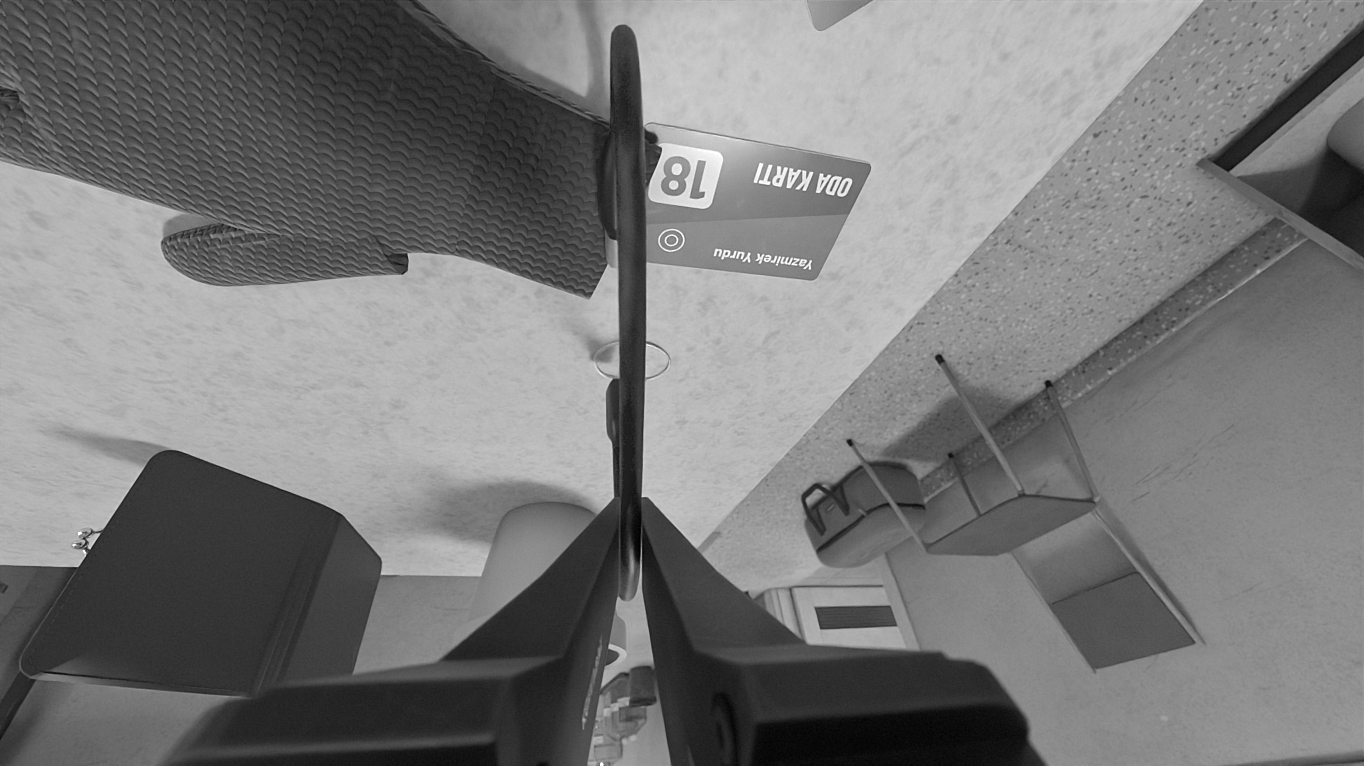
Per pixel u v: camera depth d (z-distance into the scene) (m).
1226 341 1.262
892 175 0.183
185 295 0.187
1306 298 1.134
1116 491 1.449
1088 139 0.979
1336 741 0.994
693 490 0.360
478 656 0.065
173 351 0.207
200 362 0.213
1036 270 1.245
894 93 0.160
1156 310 1.408
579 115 0.146
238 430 0.251
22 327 0.189
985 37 0.150
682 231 0.190
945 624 1.918
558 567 0.088
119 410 0.230
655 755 4.416
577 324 0.222
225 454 0.265
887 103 0.163
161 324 0.196
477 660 0.063
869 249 0.209
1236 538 1.191
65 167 0.132
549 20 0.135
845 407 1.624
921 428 1.789
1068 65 0.159
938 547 1.471
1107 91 0.167
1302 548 1.085
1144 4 0.147
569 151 0.151
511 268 0.183
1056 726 1.500
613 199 0.151
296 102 0.124
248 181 0.140
